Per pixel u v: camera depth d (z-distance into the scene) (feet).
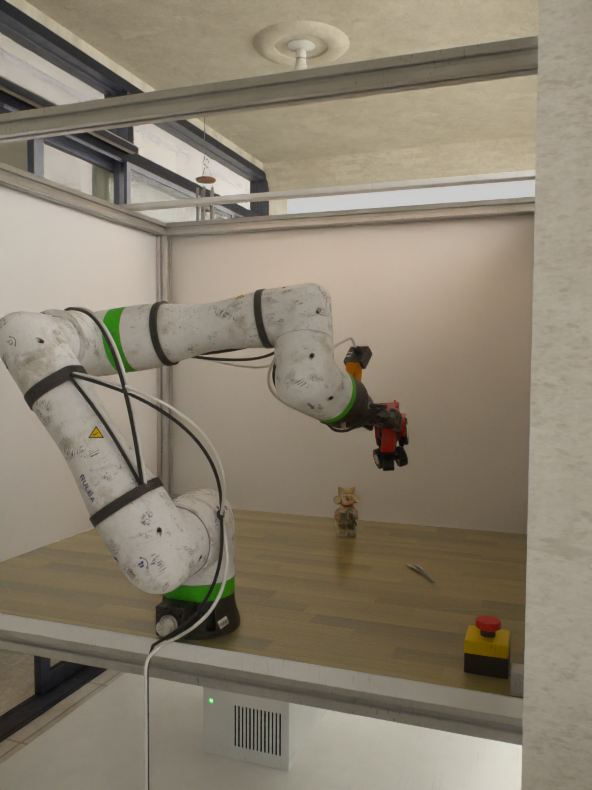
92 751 5.741
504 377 6.569
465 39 8.156
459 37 8.107
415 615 4.438
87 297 6.523
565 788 2.424
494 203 6.404
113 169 9.325
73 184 15.587
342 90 3.529
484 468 6.670
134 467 3.534
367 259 6.969
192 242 7.630
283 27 7.818
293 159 13.043
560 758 2.425
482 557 5.772
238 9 7.493
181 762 5.592
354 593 4.854
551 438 2.389
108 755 5.684
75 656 4.285
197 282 7.631
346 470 7.144
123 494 3.499
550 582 2.411
